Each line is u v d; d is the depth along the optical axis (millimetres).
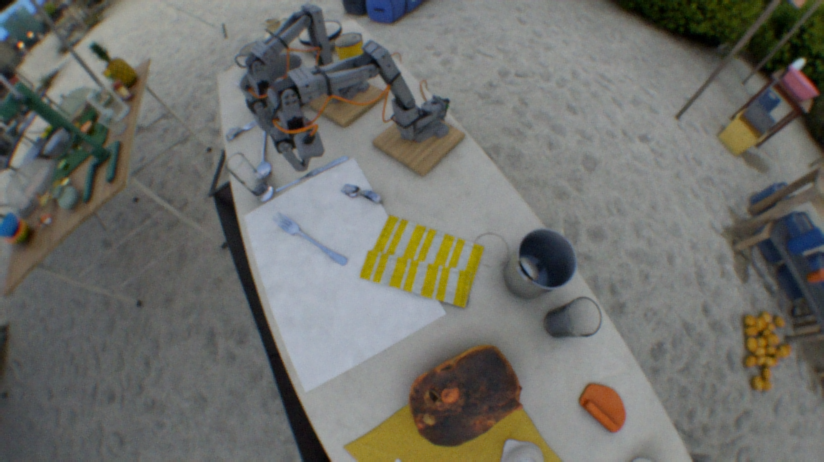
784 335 1155
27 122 315
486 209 551
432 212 545
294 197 551
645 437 395
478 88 1750
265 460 939
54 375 914
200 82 1854
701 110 1913
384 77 423
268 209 540
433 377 359
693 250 1359
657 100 1877
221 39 2155
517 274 420
